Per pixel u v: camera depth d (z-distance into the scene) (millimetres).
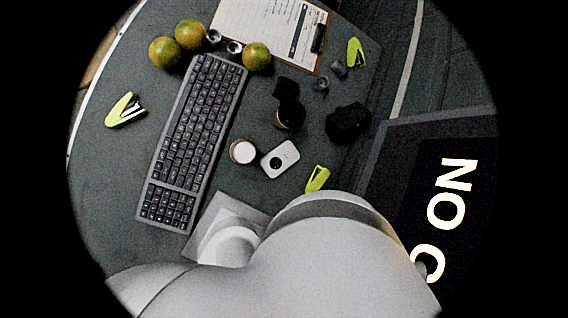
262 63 438
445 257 175
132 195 414
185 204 437
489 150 170
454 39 354
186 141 428
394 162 292
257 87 495
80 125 366
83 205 375
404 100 452
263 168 498
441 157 223
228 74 448
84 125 370
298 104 422
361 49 564
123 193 408
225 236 404
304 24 522
